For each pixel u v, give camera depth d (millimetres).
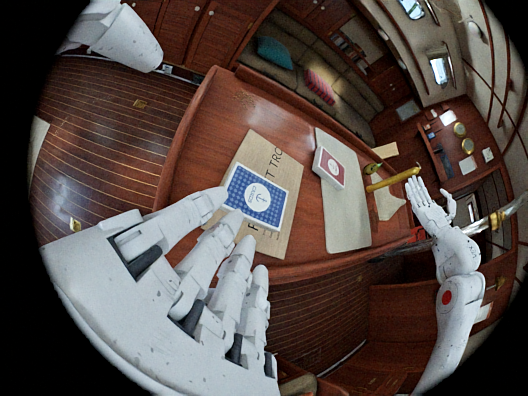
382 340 938
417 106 1517
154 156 725
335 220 320
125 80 643
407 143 1605
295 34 1128
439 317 104
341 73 1546
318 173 333
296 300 921
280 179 270
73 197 280
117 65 581
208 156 209
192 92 1021
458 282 111
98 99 471
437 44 637
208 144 215
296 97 365
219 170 213
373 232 422
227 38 769
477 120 807
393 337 865
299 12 934
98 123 477
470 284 91
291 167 296
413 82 1181
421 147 1441
